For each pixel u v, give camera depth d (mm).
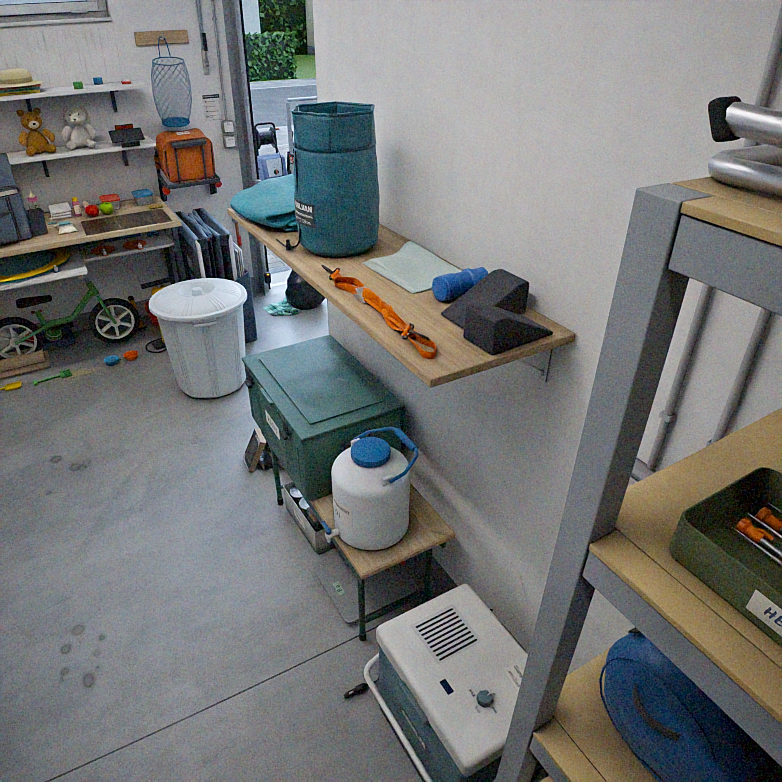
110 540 2365
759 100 766
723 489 580
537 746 801
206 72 3500
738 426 952
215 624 2048
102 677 1872
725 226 379
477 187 1369
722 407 969
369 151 1452
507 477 1592
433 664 1501
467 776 1344
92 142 3183
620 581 565
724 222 379
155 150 3568
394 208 1721
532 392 1401
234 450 2849
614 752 772
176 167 3473
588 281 1154
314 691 1847
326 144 1394
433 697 1427
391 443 1993
